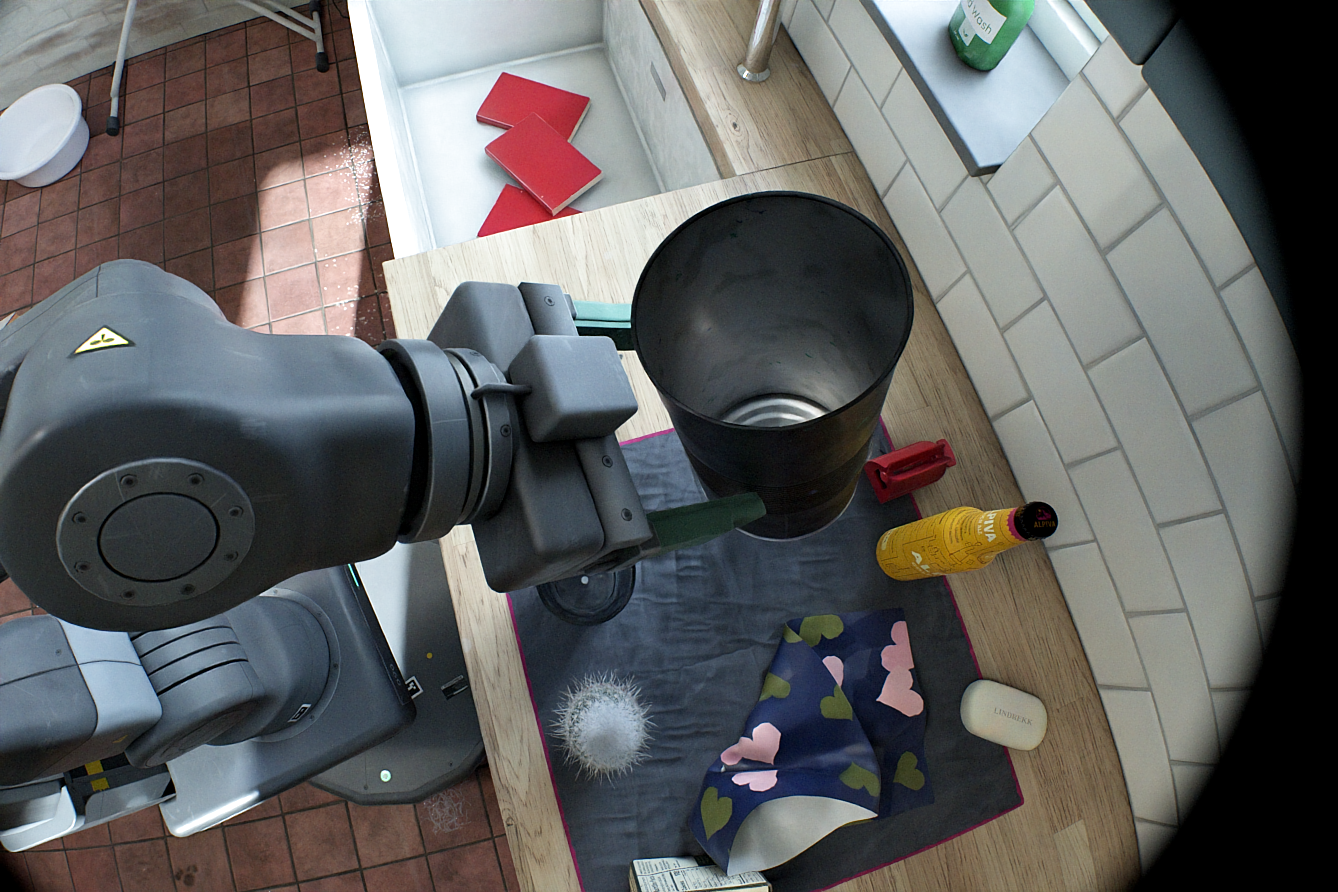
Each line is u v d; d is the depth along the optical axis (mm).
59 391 132
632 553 236
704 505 263
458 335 235
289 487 163
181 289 208
